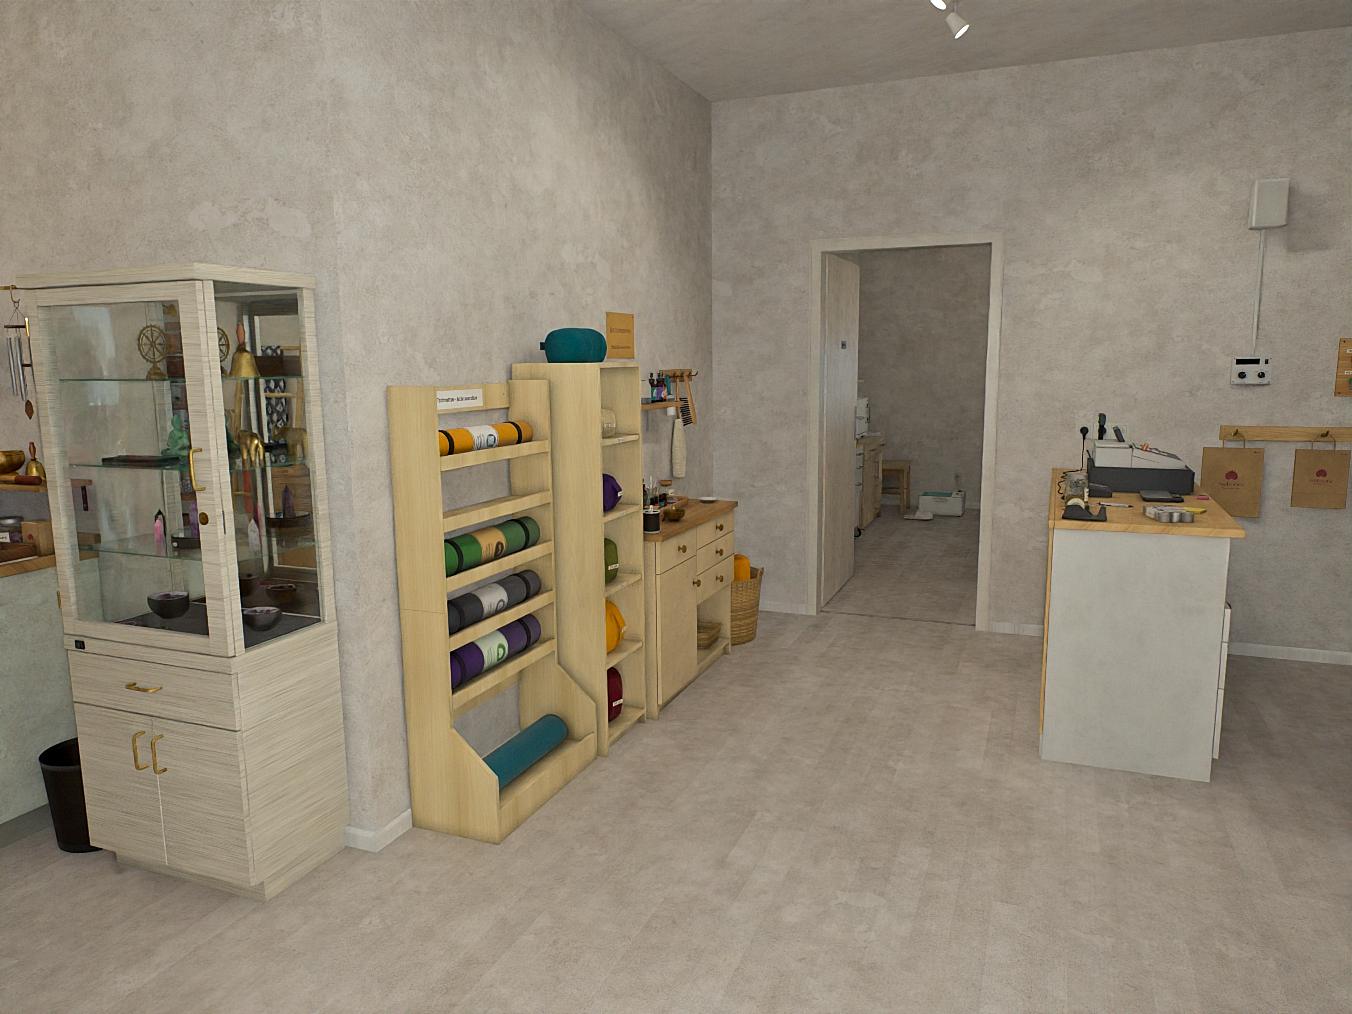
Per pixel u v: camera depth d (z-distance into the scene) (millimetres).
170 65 2795
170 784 2660
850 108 5089
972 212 4938
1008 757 3585
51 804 3004
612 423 3577
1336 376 4438
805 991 2276
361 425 2802
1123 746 3448
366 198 2773
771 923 2551
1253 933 2483
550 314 3803
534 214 3650
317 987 2311
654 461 4866
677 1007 2225
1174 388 4709
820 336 5336
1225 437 4617
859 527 8087
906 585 6288
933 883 2736
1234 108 4438
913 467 9575
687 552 4166
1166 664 3352
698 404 5420
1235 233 4512
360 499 2814
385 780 2987
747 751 3667
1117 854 2882
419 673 2994
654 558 3881
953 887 2714
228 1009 2236
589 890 2720
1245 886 2702
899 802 3234
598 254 4167
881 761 3563
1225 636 3268
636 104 4451
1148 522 3338
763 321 5448
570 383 3440
